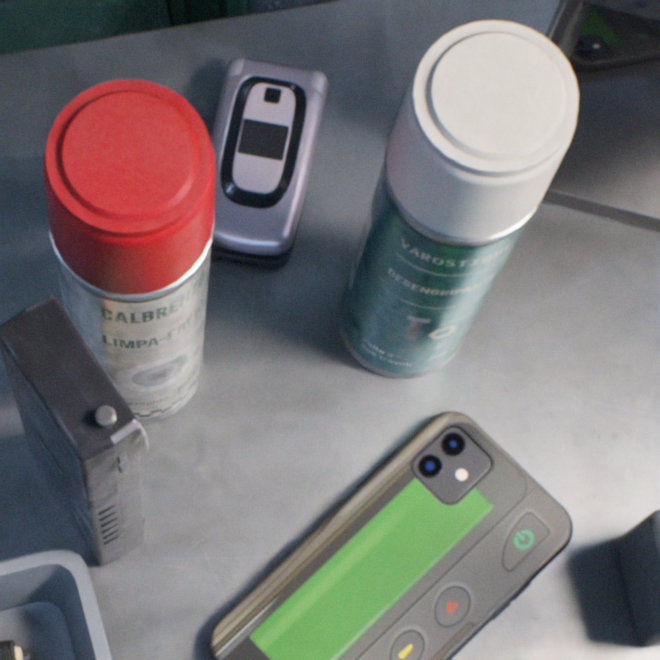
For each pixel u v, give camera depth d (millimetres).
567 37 601
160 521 705
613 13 579
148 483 708
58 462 593
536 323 721
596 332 720
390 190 567
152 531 704
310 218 731
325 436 712
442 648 681
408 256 592
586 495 706
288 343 720
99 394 527
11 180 736
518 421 712
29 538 704
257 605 686
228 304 724
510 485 695
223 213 707
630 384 715
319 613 685
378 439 711
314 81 719
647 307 722
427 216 555
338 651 681
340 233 730
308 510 705
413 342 669
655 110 632
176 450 711
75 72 746
